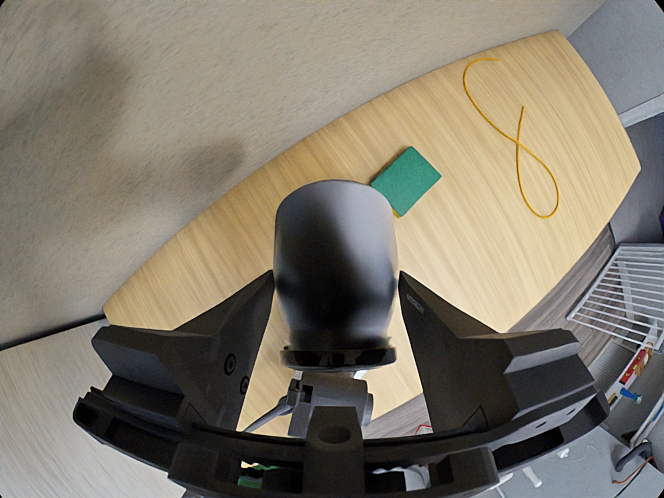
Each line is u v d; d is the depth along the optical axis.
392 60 0.253
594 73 0.680
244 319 0.092
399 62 0.265
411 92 0.329
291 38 0.154
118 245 0.257
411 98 0.329
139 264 0.349
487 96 0.322
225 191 0.343
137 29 0.076
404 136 0.332
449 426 0.069
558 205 0.316
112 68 0.086
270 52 0.158
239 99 0.191
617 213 1.141
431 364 0.086
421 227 0.334
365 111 0.334
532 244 0.325
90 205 0.165
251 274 0.346
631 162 0.300
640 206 1.114
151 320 0.358
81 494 0.127
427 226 0.333
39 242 0.136
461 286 0.332
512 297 0.328
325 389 0.206
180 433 0.051
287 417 0.349
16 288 0.136
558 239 0.321
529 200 0.323
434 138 0.330
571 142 0.314
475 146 0.326
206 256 0.349
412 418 1.254
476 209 0.329
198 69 0.134
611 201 0.310
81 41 0.057
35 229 0.122
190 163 0.230
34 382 0.174
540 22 0.257
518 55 0.314
